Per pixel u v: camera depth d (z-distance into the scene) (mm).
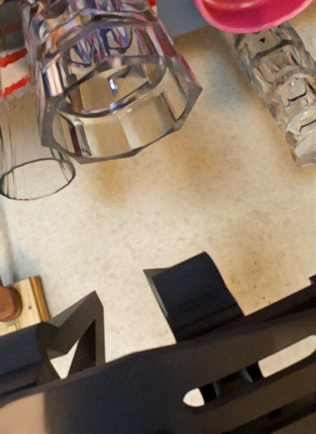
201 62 587
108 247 515
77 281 505
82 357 155
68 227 528
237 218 510
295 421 80
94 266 509
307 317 74
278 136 539
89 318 164
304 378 77
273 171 524
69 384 71
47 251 521
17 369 111
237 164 532
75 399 72
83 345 160
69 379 73
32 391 73
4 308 445
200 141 547
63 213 535
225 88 569
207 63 586
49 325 125
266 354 75
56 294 503
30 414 72
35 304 472
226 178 527
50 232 528
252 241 499
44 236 528
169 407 75
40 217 536
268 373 450
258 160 531
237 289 484
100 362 155
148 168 542
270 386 77
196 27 482
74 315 149
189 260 119
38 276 512
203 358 73
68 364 475
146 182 536
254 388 77
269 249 494
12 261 521
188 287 113
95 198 537
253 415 78
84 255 515
